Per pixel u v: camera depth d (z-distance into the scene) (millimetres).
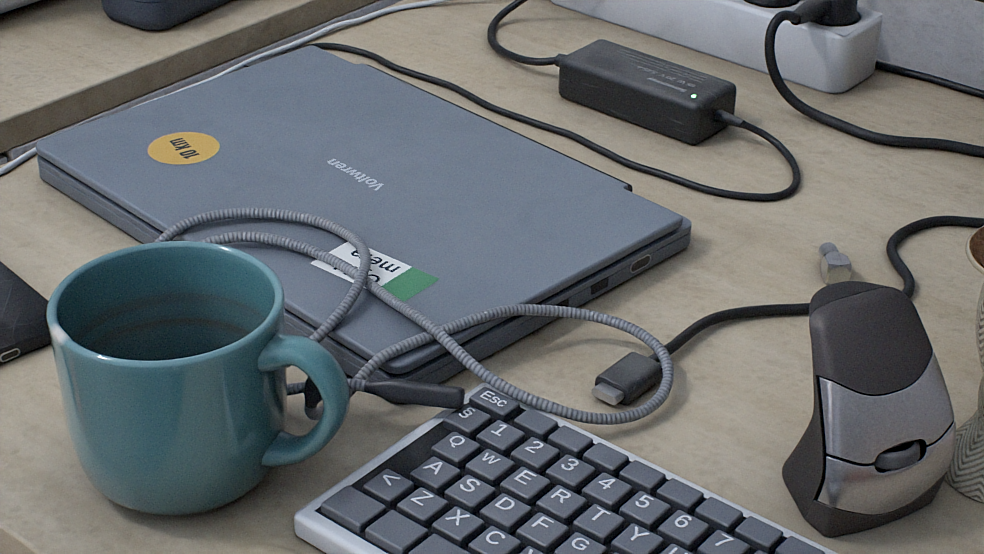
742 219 909
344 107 969
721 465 719
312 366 646
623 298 836
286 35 1142
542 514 659
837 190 940
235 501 692
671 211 867
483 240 837
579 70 1018
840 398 653
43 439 726
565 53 1101
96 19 1111
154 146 920
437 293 793
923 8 1134
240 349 637
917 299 840
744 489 705
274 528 678
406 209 864
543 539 646
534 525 653
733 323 818
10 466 710
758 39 1069
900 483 670
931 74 1151
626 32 1134
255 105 969
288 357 646
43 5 1131
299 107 968
